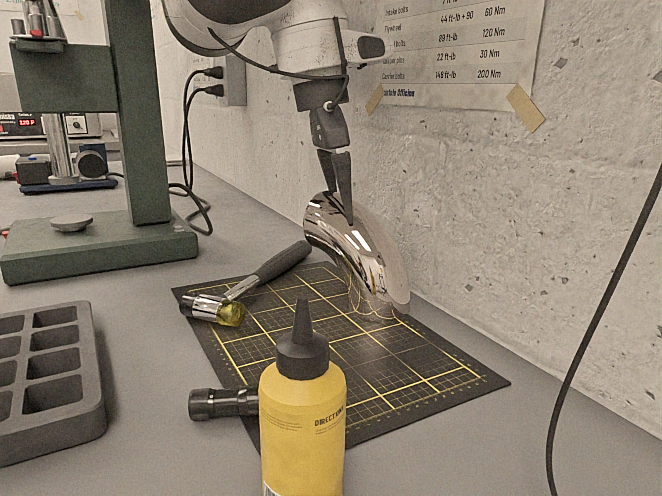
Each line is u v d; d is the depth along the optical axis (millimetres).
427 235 590
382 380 432
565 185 413
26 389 367
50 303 577
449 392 416
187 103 1064
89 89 644
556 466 339
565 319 432
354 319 545
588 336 265
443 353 477
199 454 345
